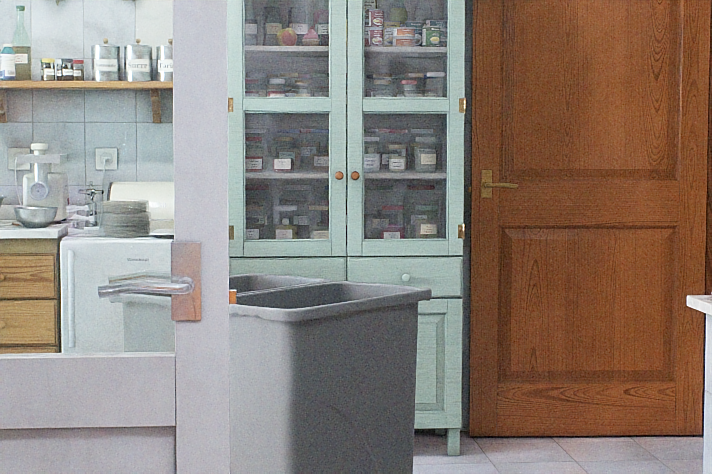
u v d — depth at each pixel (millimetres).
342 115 5079
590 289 5519
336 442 2904
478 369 5524
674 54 5465
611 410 5557
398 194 5131
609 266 5515
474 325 5510
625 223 5501
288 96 5277
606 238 5506
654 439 5532
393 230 5140
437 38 5184
